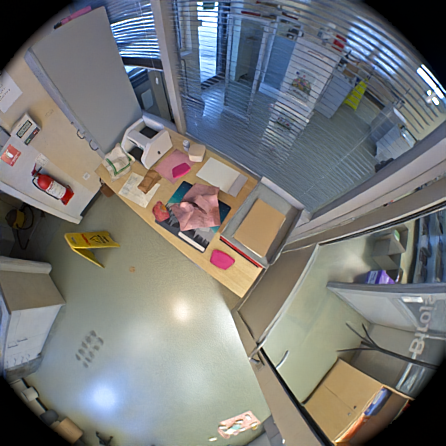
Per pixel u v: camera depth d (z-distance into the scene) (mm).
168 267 1647
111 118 853
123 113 907
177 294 1575
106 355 1308
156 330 1455
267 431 901
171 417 1099
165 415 1104
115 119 887
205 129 890
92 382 1146
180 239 829
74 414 827
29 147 708
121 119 929
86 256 1282
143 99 1342
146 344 1400
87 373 1182
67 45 272
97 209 1797
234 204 889
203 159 957
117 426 920
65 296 1464
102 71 553
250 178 936
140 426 986
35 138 720
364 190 486
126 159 942
